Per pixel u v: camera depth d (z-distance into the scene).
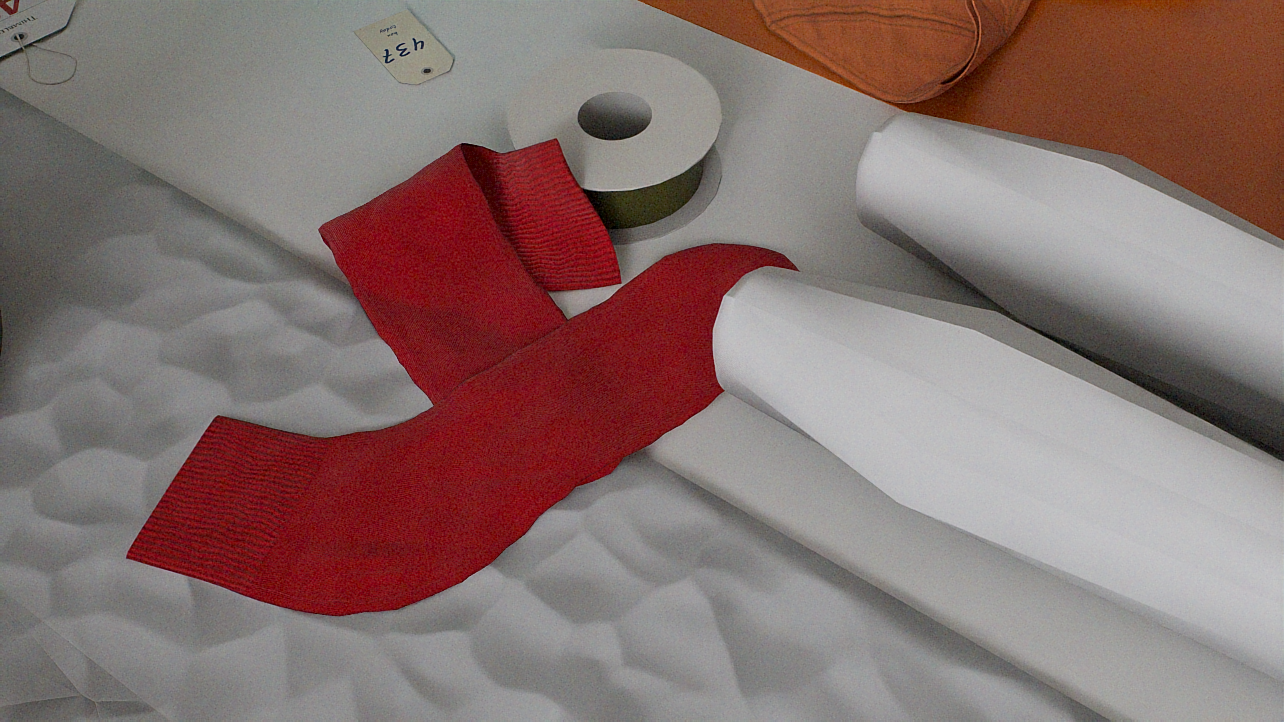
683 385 0.484
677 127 0.530
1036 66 0.587
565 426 0.465
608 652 0.420
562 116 0.536
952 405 0.411
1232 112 0.564
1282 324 0.427
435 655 0.421
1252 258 0.433
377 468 0.463
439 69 0.599
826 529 0.448
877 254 0.523
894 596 0.432
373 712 0.411
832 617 0.425
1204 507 0.383
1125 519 0.393
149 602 0.437
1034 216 0.460
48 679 0.421
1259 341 0.431
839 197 0.543
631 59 0.556
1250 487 0.382
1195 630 0.398
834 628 0.423
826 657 0.417
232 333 0.506
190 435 0.477
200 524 0.452
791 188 0.547
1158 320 0.441
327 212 0.548
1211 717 0.404
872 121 0.570
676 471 0.464
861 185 0.498
